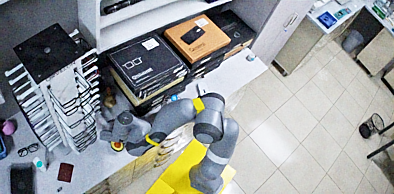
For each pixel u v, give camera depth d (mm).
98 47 1207
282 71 3380
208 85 1862
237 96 2286
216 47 1667
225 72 1967
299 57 3002
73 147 1284
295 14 2289
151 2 1269
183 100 1051
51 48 903
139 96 1413
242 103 2933
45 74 844
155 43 1513
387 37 3378
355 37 4085
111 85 1656
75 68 1046
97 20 1064
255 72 2051
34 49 880
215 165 1219
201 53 1605
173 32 1635
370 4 3501
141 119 1273
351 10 3092
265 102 3031
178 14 1507
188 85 1817
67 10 1136
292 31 2738
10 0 853
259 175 2535
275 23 2083
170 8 1517
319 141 2956
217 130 1008
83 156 1380
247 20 2053
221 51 1727
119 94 1640
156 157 1964
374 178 2901
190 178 1552
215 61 1816
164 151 1986
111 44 1270
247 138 2718
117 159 1428
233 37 1921
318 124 3086
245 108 2909
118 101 1613
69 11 1150
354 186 2758
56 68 868
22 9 935
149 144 1152
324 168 2778
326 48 3967
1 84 1132
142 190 2172
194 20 1744
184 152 1642
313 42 2769
